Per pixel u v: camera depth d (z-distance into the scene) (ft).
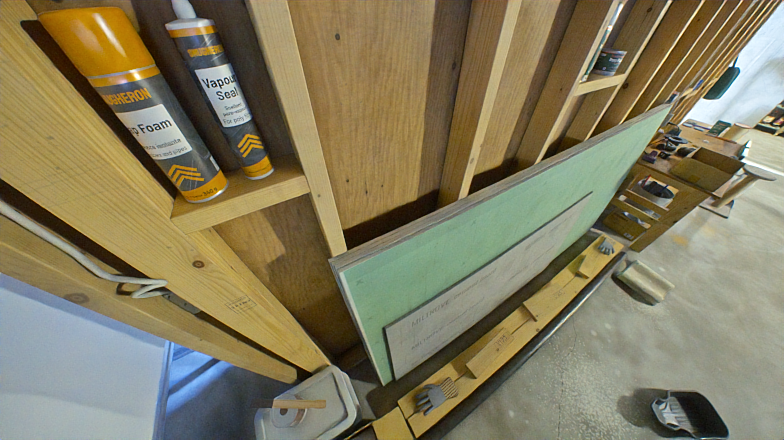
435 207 2.631
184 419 3.682
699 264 5.723
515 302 5.228
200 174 0.968
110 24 0.598
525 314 4.779
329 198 1.364
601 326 4.707
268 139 1.242
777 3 5.370
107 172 0.741
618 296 5.192
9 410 1.117
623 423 3.490
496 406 3.802
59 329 1.515
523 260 4.044
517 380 4.078
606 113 3.678
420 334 3.259
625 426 3.461
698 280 5.372
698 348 4.234
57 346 1.463
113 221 0.840
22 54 0.531
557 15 1.739
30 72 0.539
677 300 5.021
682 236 6.486
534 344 4.373
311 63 1.117
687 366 4.020
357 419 3.253
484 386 3.919
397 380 4.165
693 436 3.131
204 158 0.970
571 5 1.746
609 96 2.678
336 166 1.591
